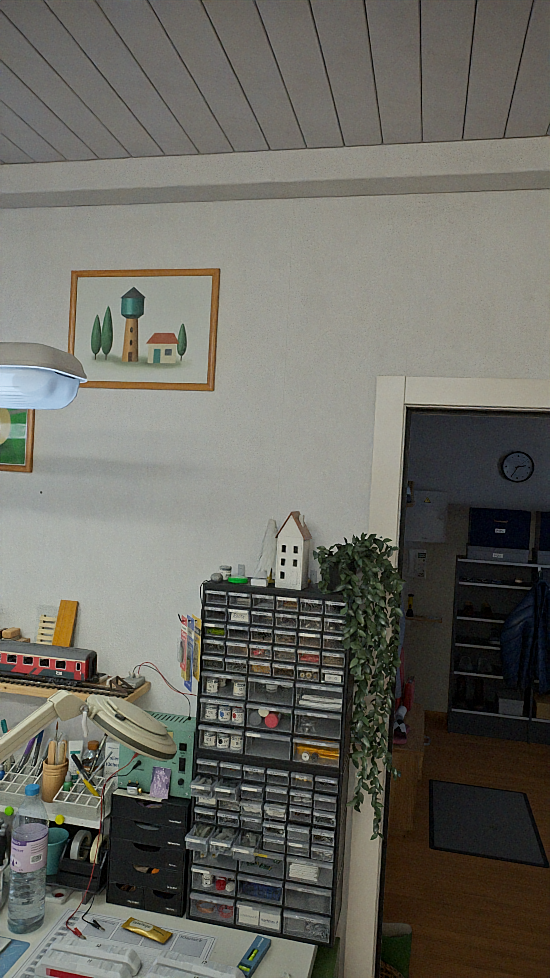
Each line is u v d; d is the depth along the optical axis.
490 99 1.412
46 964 1.457
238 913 1.662
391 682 1.628
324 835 1.579
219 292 1.824
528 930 2.854
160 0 1.168
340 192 1.727
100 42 1.293
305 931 1.621
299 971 1.518
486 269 1.677
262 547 1.721
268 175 1.687
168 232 1.854
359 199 1.743
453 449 5.377
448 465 5.386
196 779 1.659
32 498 1.946
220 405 1.825
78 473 1.915
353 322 1.748
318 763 1.614
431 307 1.706
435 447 5.407
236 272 1.814
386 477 1.715
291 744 1.616
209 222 1.829
